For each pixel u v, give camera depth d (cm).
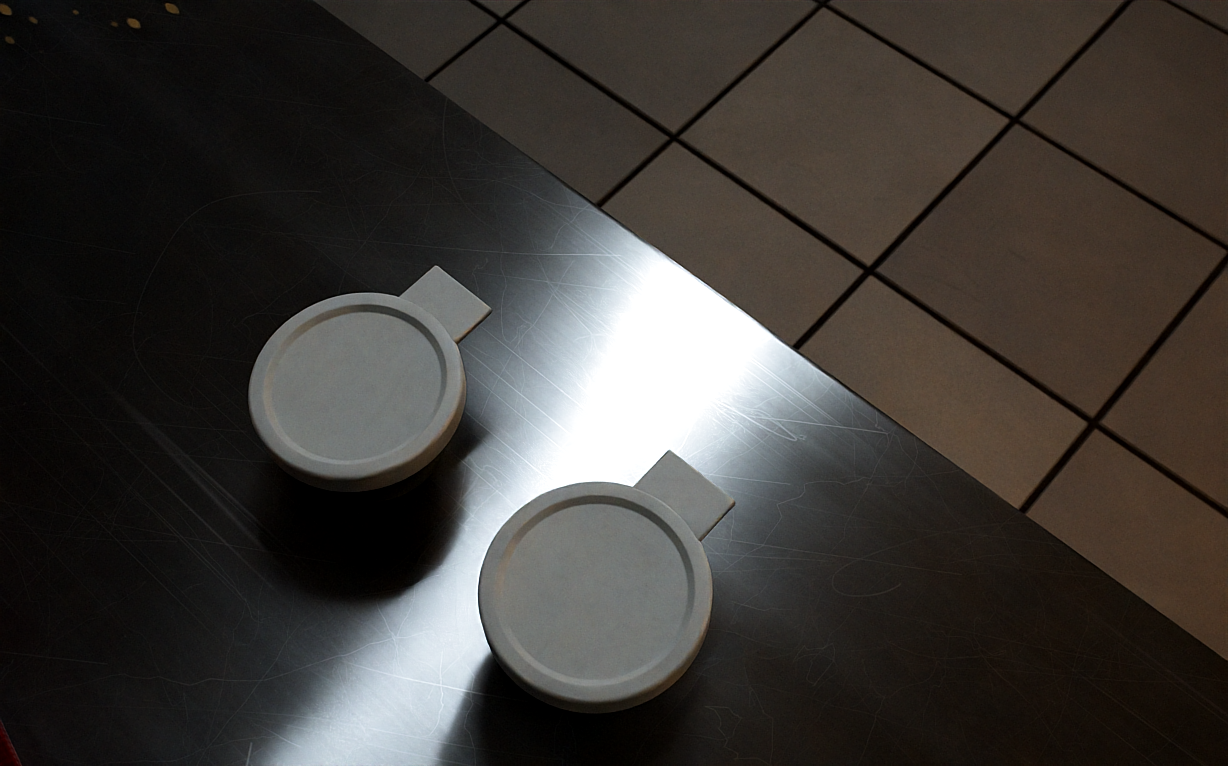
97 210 49.7
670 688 40.3
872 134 167.0
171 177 50.4
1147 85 170.1
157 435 44.9
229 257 48.5
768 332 46.5
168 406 45.5
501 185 49.9
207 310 47.4
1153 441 145.0
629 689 36.6
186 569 42.5
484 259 48.3
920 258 157.5
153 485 44.0
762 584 41.9
